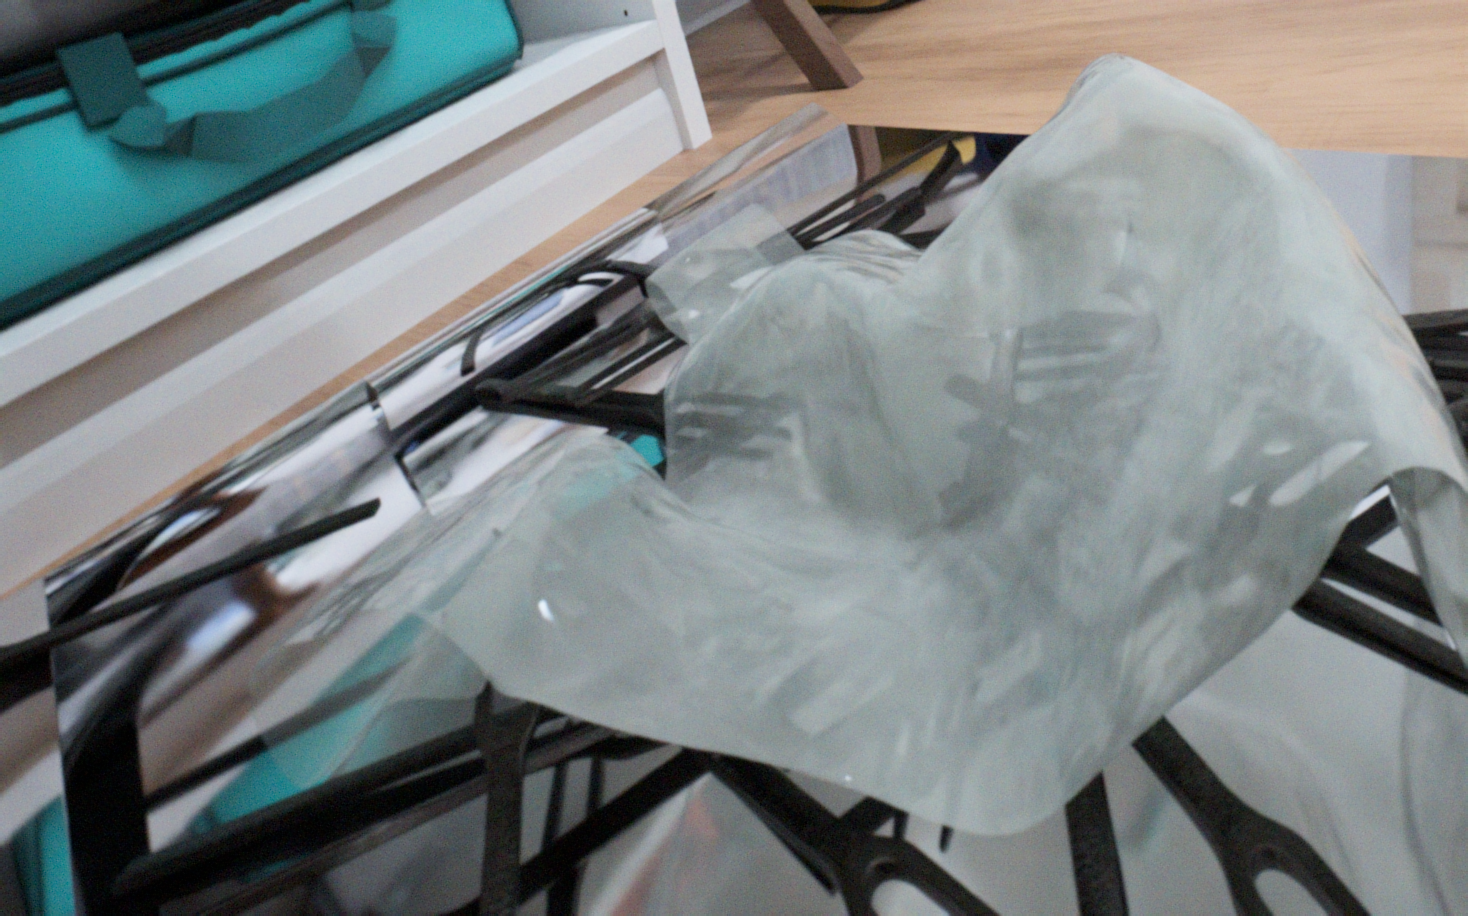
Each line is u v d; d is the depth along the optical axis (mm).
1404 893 183
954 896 203
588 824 249
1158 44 655
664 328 493
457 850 254
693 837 237
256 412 539
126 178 524
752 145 645
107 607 356
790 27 804
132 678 364
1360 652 228
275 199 579
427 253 616
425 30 663
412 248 611
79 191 509
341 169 599
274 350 548
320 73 606
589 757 268
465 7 688
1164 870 199
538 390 463
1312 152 452
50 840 265
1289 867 192
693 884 226
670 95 763
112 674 370
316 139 605
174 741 325
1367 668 224
